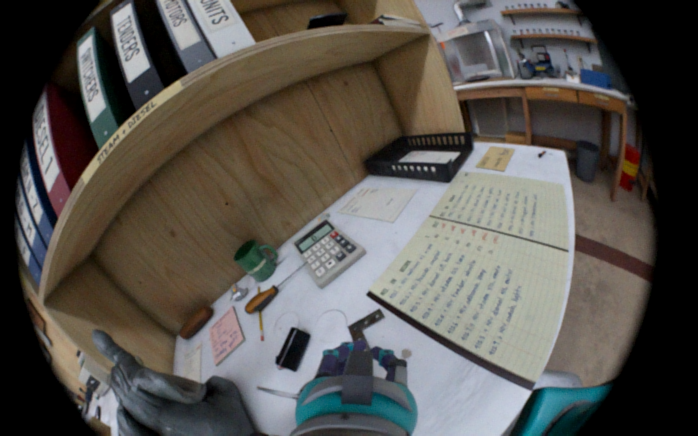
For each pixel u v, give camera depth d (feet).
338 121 1.923
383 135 2.304
